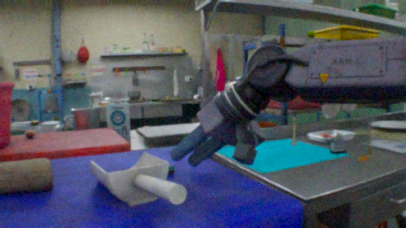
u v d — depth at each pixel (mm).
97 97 3862
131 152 712
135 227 326
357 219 707
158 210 374
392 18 1360
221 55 4912
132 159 644
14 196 405
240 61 5043
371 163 842
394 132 1286
